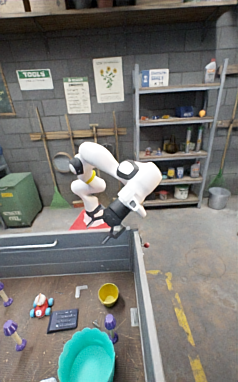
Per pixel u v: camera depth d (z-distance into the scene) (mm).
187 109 2159
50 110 2193
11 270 992
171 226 2207
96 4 1755
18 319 810
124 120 2272
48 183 2662
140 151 2450
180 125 2321
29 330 767
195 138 2406
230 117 2292
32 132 2311
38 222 2452
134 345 698
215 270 1594
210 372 993
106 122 2278
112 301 794
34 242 899
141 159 2169
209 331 1171
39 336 744
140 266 670
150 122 1968
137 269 739
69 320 778
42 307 815
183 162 2564
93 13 1552
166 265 1673
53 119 2244
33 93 2103
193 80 2085
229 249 1811
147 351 522
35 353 692
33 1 1513
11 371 647
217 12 1612
